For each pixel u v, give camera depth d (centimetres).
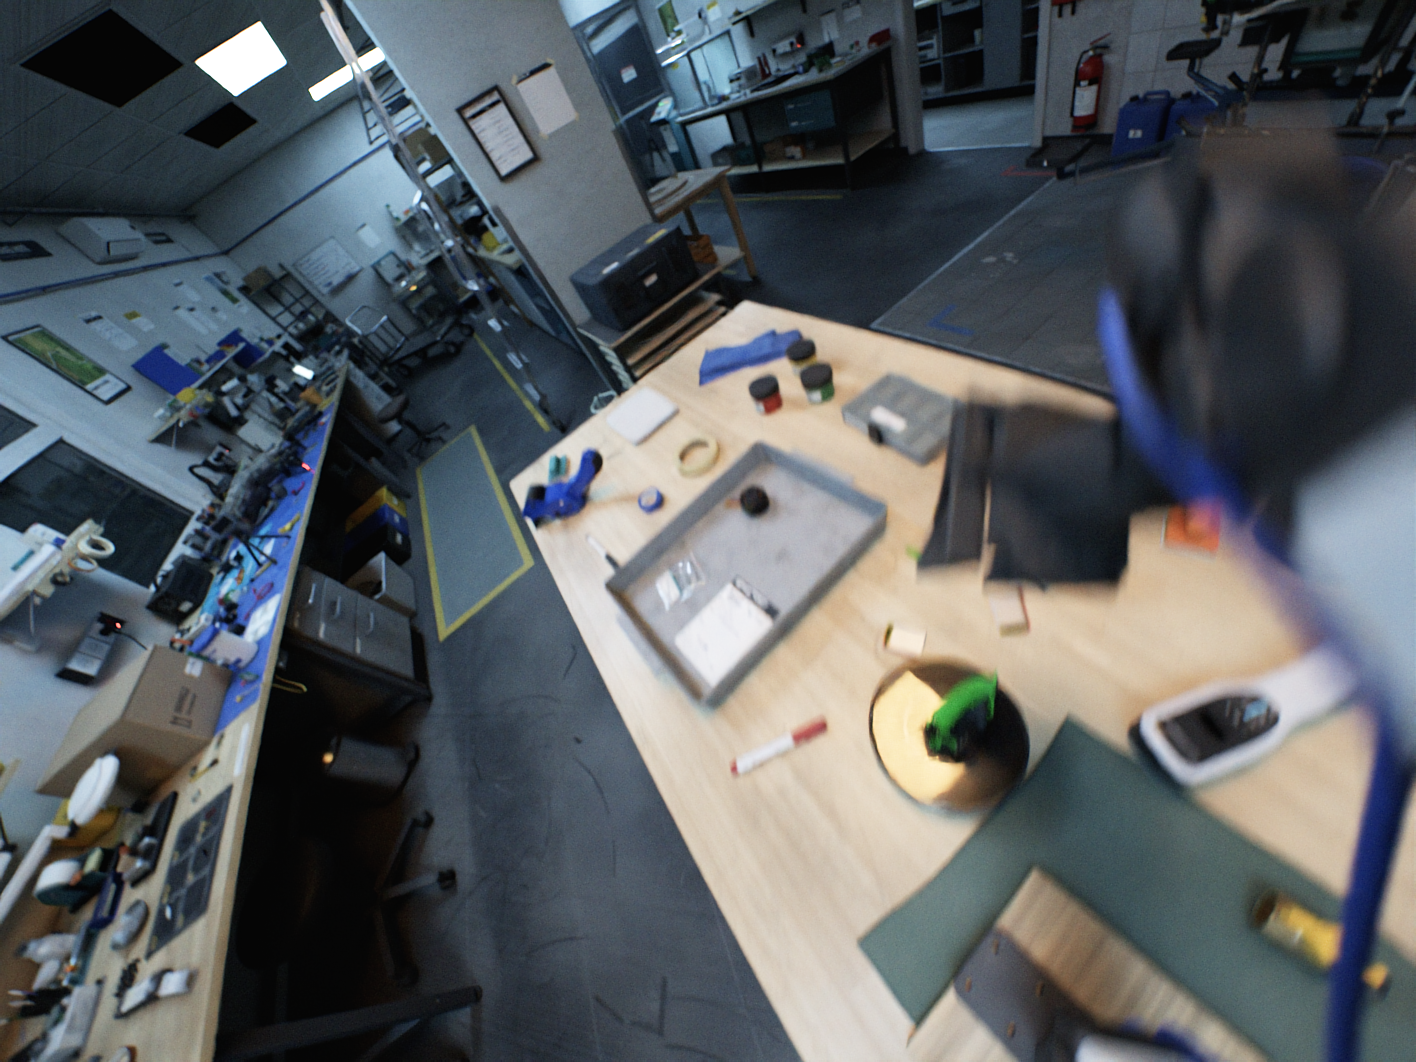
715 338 125.1
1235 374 9.3
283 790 180.7
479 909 137.3
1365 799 8.2
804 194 419.2
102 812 117.3
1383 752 7.6
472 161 194.2
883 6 312.3
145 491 237.1
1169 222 13.6
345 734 167.0
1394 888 27.8
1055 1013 31.1
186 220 494.5
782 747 53.2
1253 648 40.9
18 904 99.2
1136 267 14.8
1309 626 9.1
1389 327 6.1
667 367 125.8
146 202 411.9
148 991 75.2
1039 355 184.5
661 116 531.3
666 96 534.6
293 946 107.5
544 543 98.6
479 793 163.7
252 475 226.5
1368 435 6.7
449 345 552.4
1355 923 8.9
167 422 252.5
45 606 150.0
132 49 211.2
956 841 42.3
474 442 363.0
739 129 520.7
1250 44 116.5
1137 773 39.3
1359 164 125.3
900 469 72.6
